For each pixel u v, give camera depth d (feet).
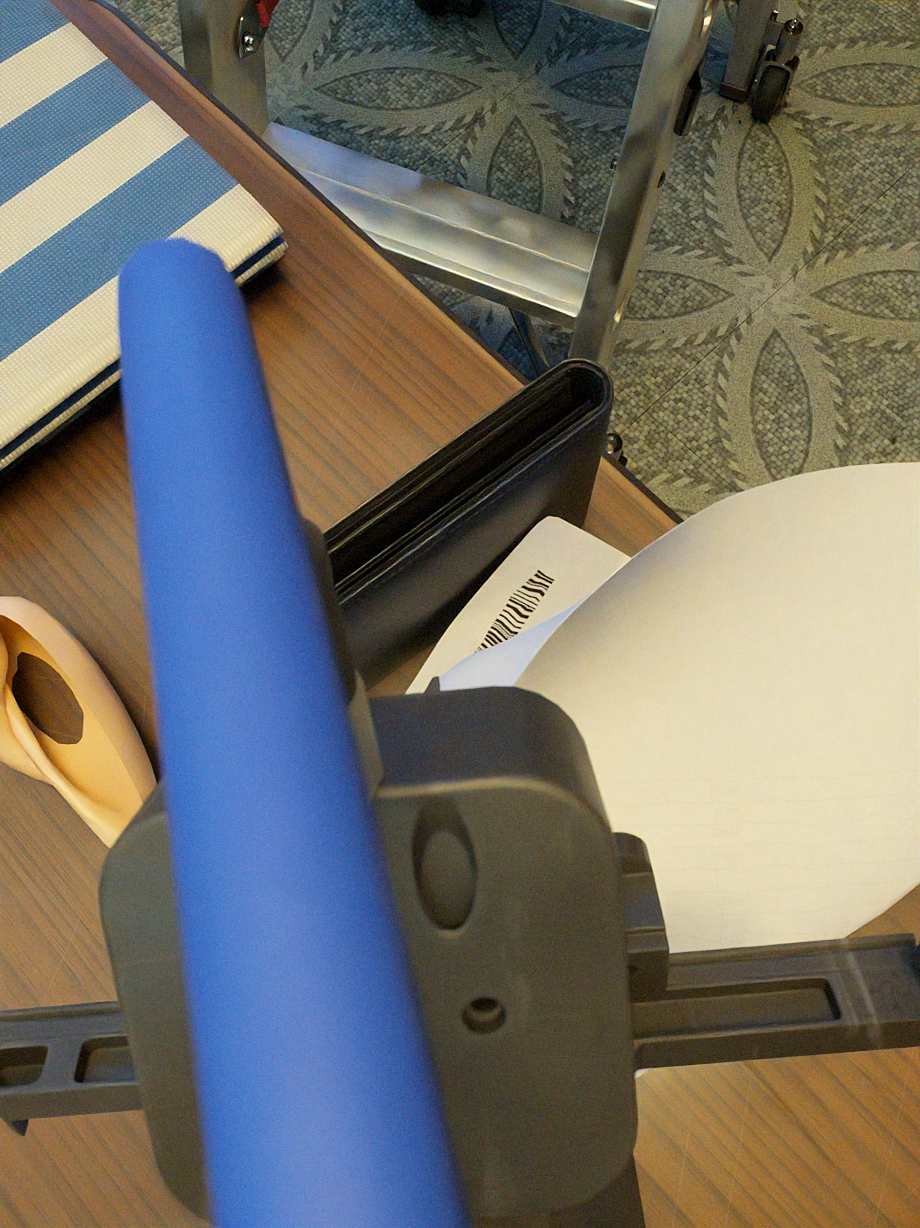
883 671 0.885
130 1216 0.913
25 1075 0.576
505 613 0.968
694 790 0.874
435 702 0.334
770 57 3.904
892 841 0.877
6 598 0.983
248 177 1.232
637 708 0.865
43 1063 0.580
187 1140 0.298
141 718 1.044
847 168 4.065
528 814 0.269
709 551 0.786
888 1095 0.918
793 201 4.030
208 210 1.088
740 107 4.170
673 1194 0.902
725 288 3.929
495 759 0.280
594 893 0.275
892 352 3.823
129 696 1.052
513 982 0.283
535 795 0.267
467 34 4.331
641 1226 0.455
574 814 0.268
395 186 2.983
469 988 0.283
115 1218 0.913
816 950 0.569
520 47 4.300
